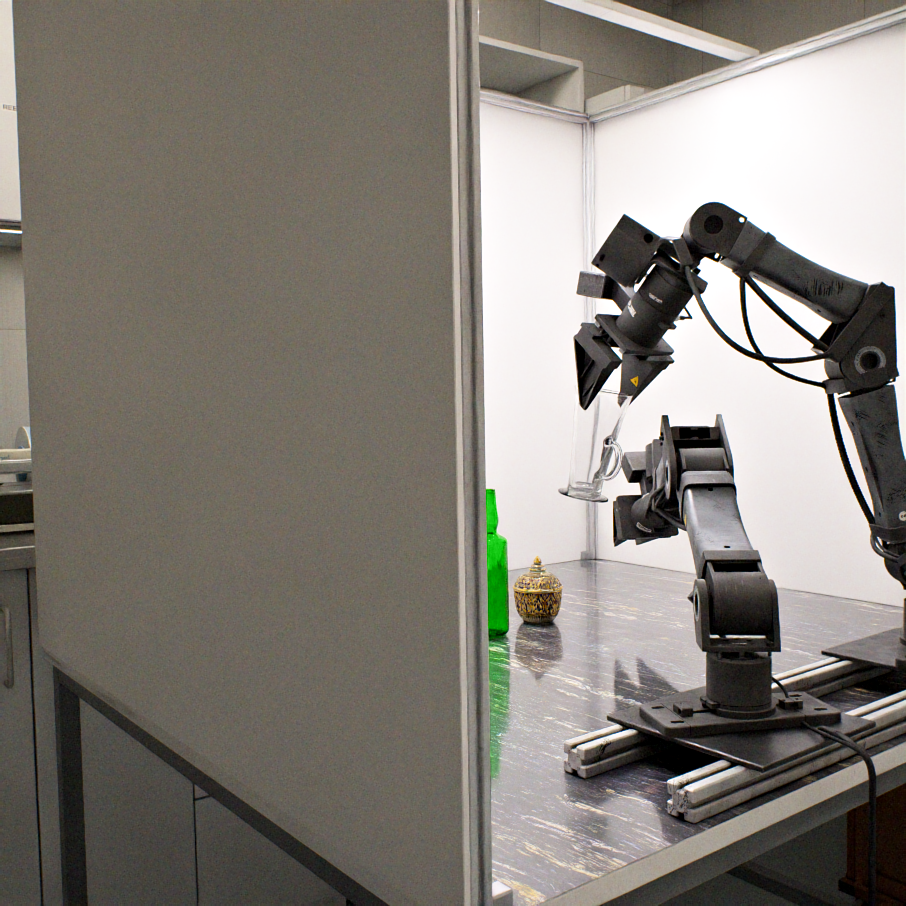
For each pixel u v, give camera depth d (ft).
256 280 2.838
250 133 2.822
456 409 2.119
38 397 4.736
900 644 4.064
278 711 2.861
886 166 5.410
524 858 2.552
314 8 2.504
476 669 2.198
